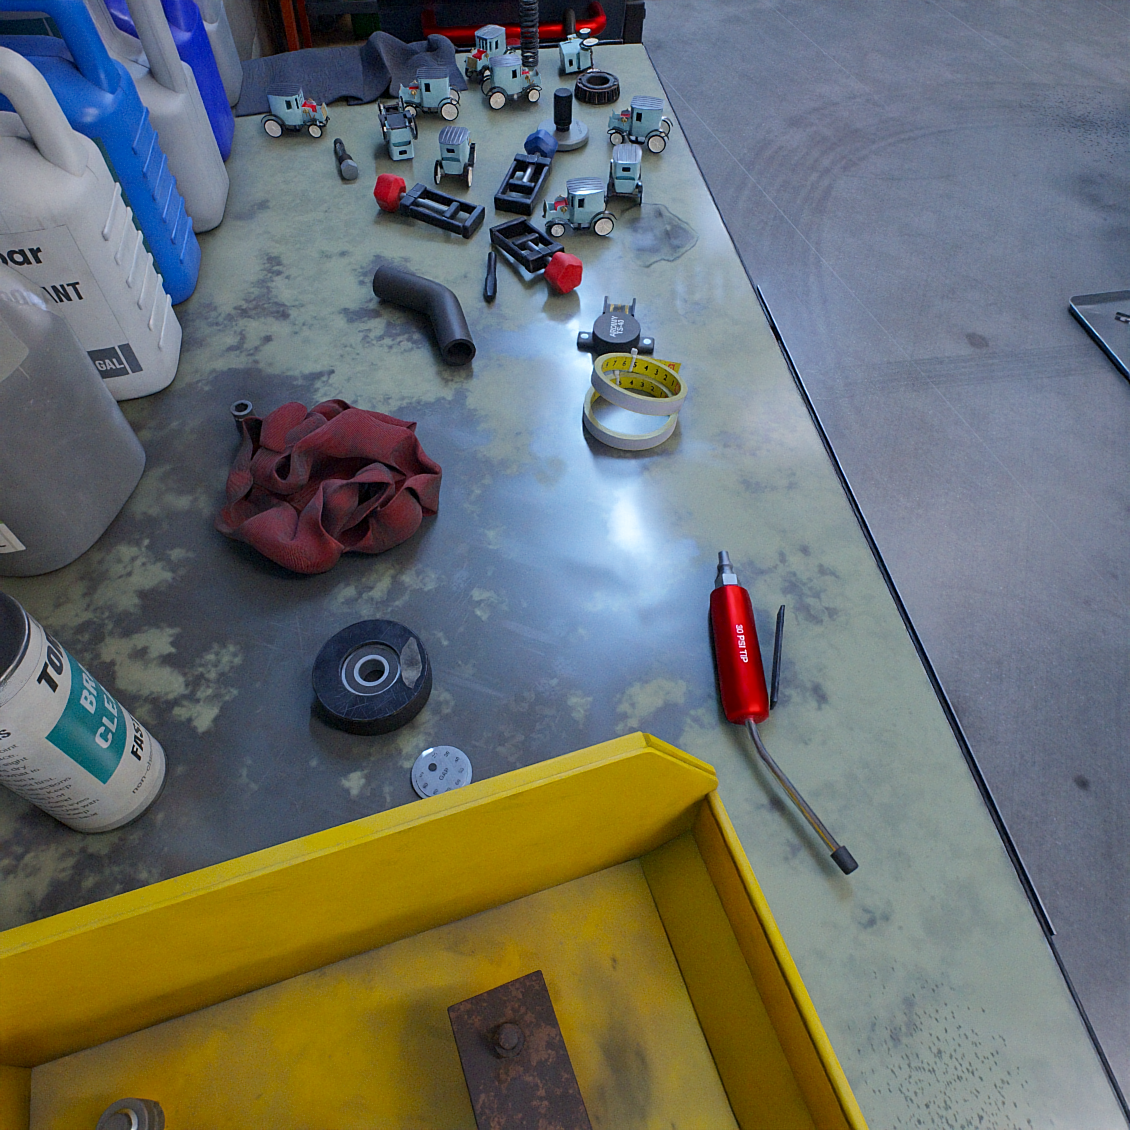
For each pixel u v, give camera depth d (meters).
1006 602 1.729
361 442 0.612
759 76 3.083
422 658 0.540
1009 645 1.668
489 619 0.586
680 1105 0.414
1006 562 1.789
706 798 0.424
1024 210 2.584
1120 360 2.174
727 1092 0.418
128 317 0.652
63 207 0.571
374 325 0.771
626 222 0.874
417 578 0.606
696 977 0.445
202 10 0.926
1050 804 1.478
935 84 3.064
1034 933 0.469
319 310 0.783
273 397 0.714
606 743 0.343
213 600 0.592
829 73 3.104
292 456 0.607
